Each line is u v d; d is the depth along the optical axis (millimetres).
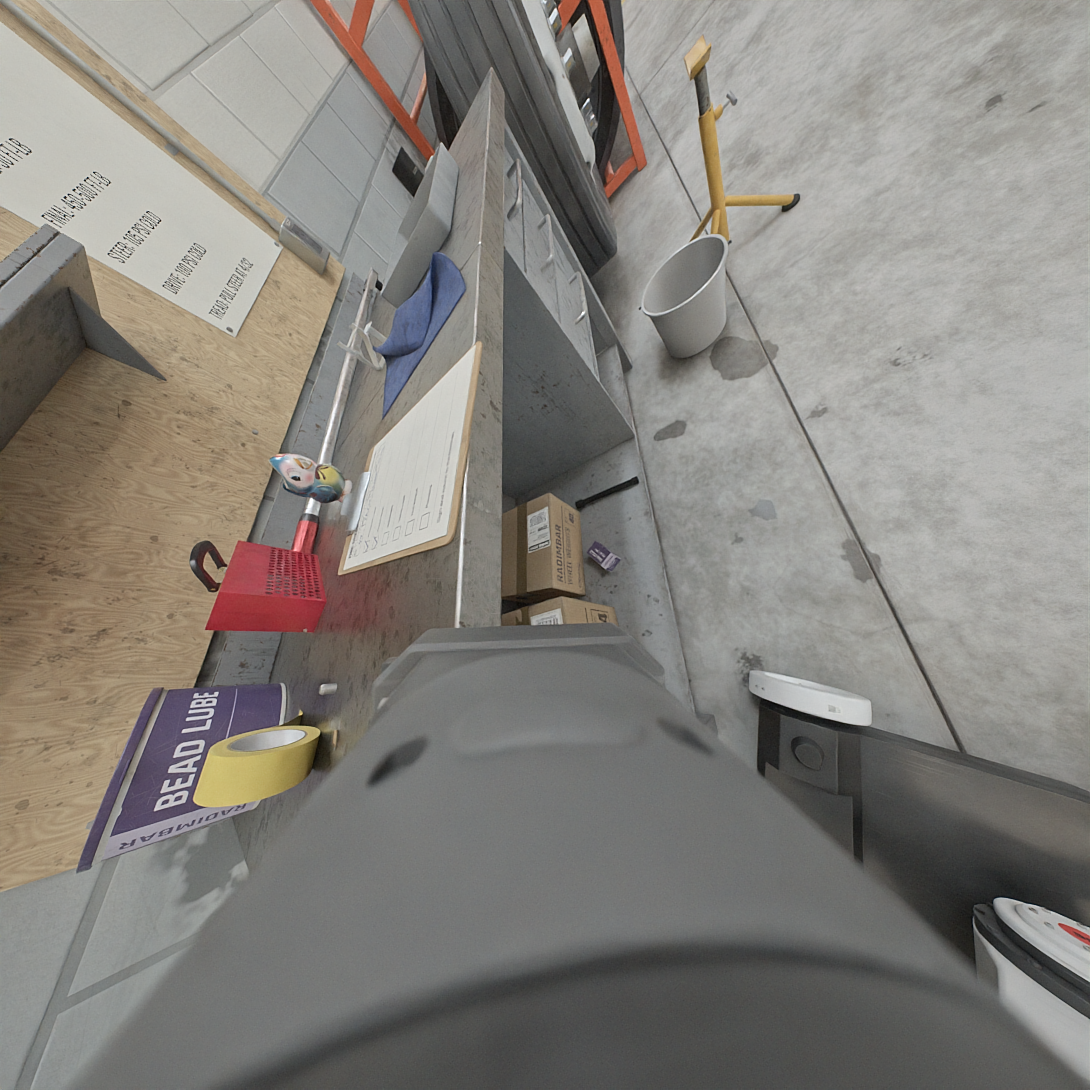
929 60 845
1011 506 567
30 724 387
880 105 902
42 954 367
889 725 598
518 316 634
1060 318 584
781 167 1070
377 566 326
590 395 838
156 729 339
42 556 425
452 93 824
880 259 804
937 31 850
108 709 434
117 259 562
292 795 323
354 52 1279
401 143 1465
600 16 1232
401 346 483
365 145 1247
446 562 225
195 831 478
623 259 1539
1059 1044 252
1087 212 595
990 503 584
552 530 903
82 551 451
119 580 470
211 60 827
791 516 792
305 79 1082
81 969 383
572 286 891
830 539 728
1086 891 367
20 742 380
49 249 402
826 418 795
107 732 428
